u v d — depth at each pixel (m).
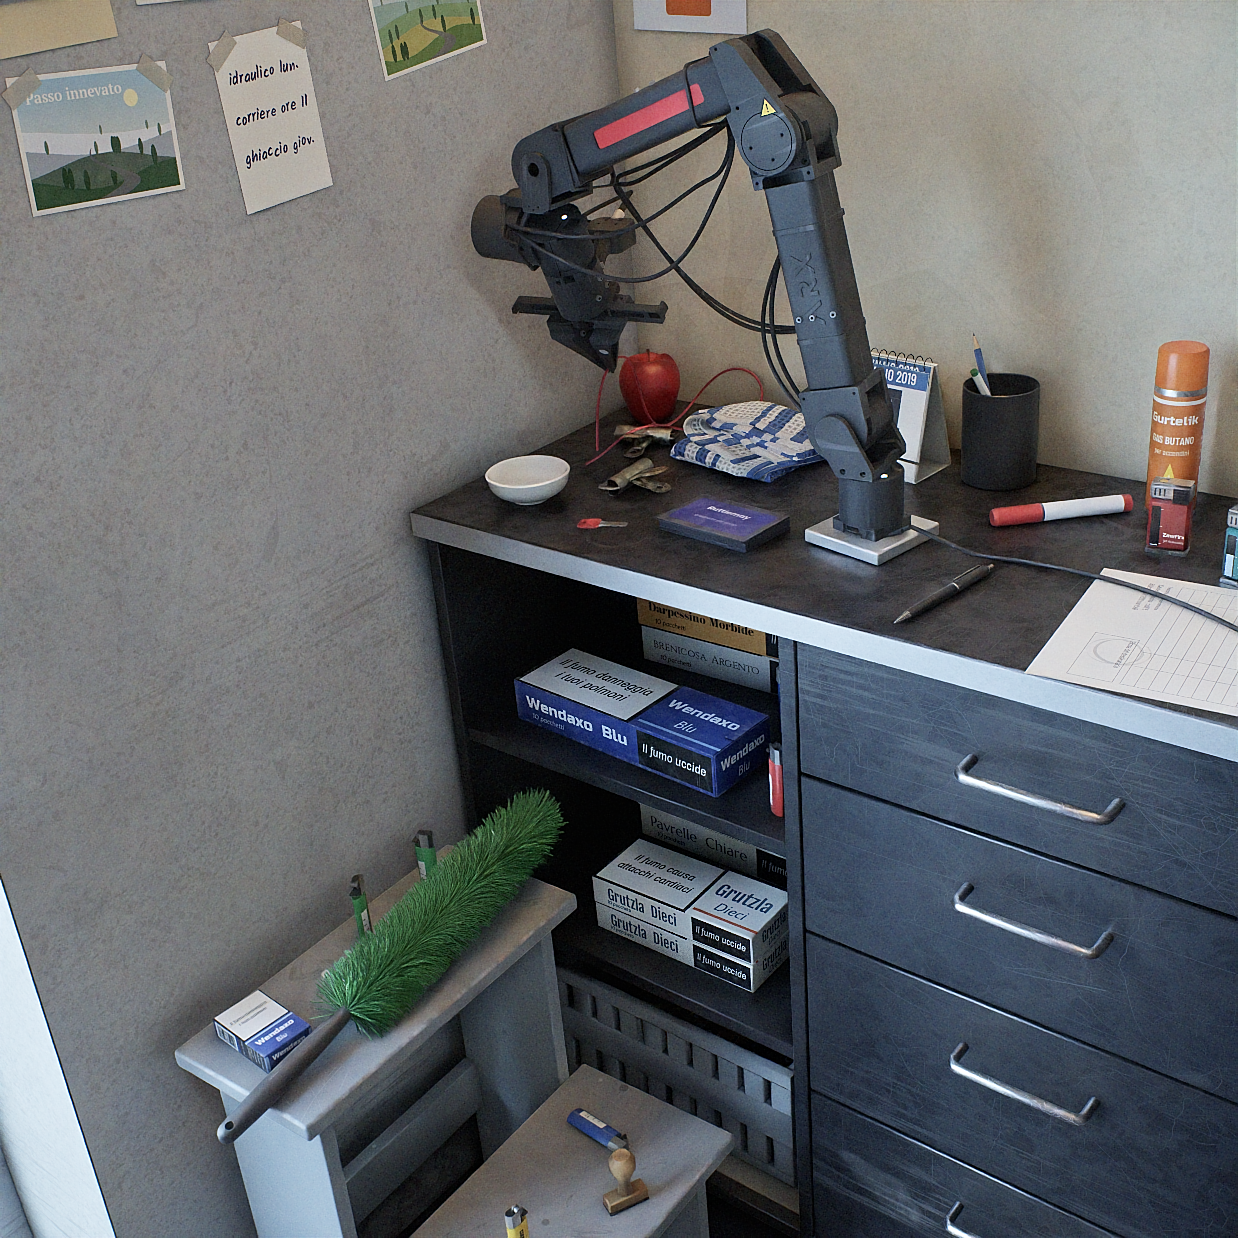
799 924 1.512
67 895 1.392
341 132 1.442
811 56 1.571
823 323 1.354
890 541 1.413
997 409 1.494
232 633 1.475
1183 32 1.337
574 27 1.658
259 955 1.600
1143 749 1.184
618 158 1.398
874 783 1.374
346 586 1.579
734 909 1.694
